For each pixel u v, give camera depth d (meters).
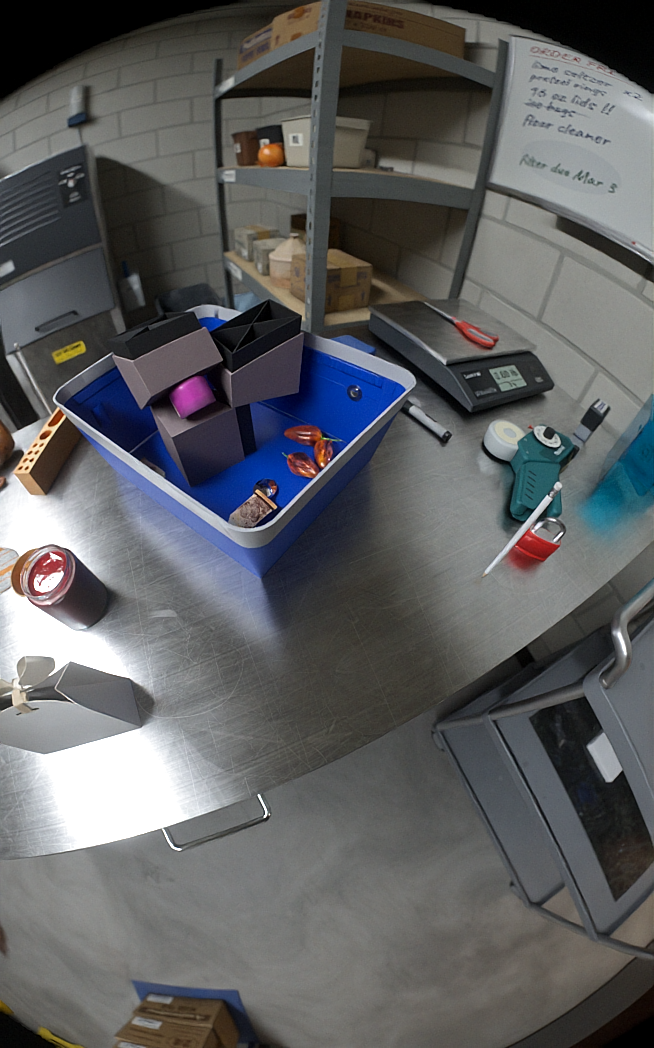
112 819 0.286
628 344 0.525
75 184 0.728
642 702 0.399
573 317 0.610
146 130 0.886
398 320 0.658
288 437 0.543
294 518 0.360
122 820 0.288
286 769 0.334
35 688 0.253
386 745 1.141
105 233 1.121
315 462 0.535
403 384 0.427
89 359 1.317
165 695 0.363
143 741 0.335
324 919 0.821
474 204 0.610
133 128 0.835
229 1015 0.539
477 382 0.610
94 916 0.710
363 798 1.048
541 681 0.767
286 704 0.369
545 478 0.505
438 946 0.756
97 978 0.533
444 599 0.439
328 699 0.374
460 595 0.442
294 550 0.462
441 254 0.842
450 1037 0.468
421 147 0.621
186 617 0.409
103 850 0.863
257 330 0.420
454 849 0.955
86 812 0.285
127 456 0.329
